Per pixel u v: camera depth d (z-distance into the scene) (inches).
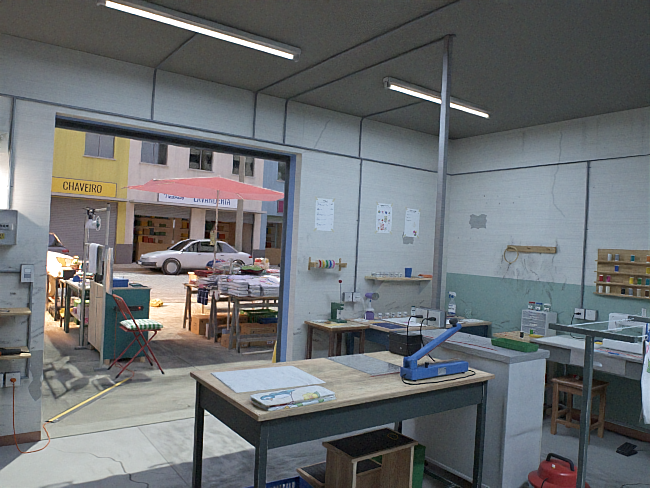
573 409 166.06
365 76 148.23
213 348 264.34
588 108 166.96
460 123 196.68
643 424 157.76
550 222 186.86
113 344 220.28
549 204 187.46
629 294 161.46
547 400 180.75
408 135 210.50
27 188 131.62
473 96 161.60
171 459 128.61
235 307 258.41
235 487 115.78
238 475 121.90
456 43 120.91
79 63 137.84
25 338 132.33
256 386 87.61
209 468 124.78
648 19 102.33
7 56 127.88
